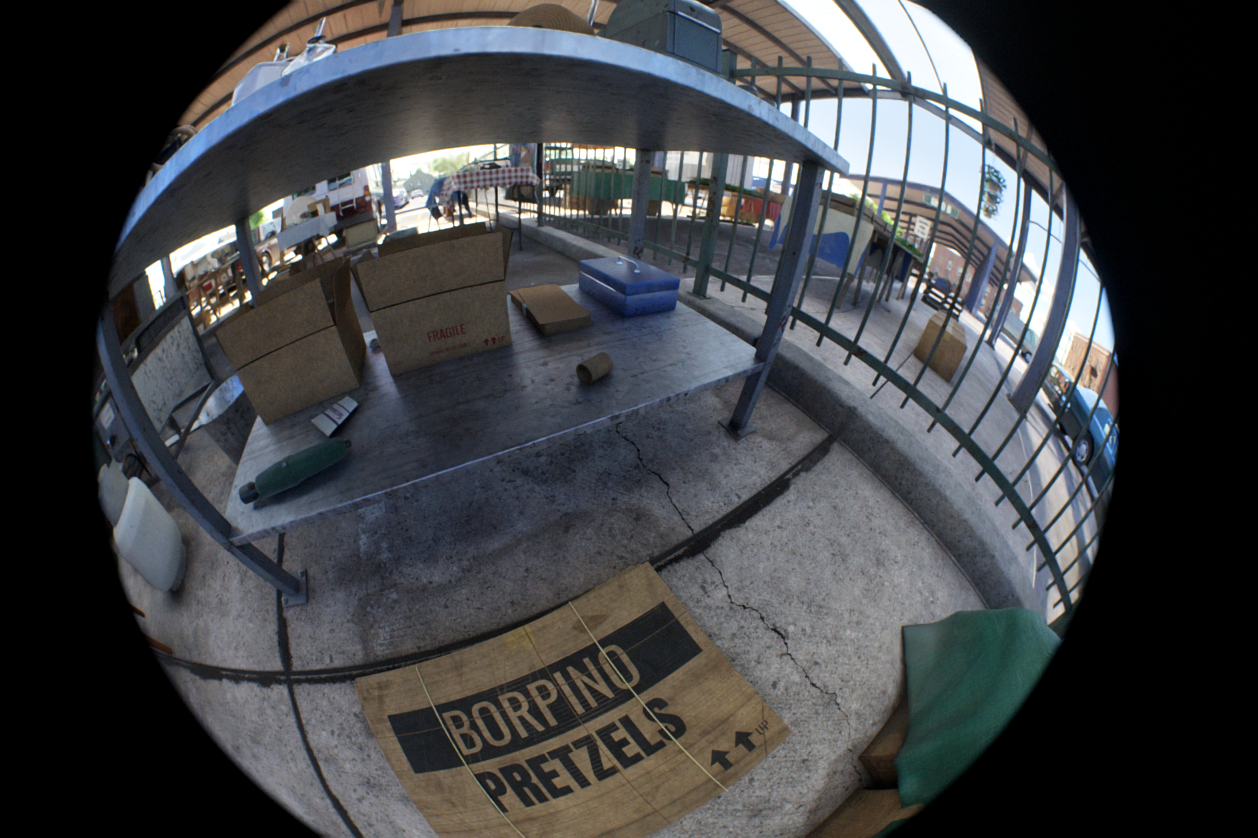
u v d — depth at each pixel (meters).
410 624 0.434
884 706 0.251
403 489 0.414
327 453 0.386
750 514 0.675
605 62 0.172
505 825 0.140
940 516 0.542
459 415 0.532
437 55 0.111
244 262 0.393
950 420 0.539
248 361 0.368
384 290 0.498
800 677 0.372
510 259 2.245
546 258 2.258
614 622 0.462
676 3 0.137
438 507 0.647
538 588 0.534
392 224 3.745
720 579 0.556
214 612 0.214
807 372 0.945
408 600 0.471
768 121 0.274
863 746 0.193
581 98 0.291
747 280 1.127
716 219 1.137
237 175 0.111
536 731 0.302
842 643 0.405
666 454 0.815
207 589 0.243
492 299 0.635
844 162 0.377
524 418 0.536
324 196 3.289
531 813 0.172
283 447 0.421
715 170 1.001
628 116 0.390
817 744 0.243
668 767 0.254
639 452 0.817
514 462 0.769
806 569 0.555
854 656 0.374
